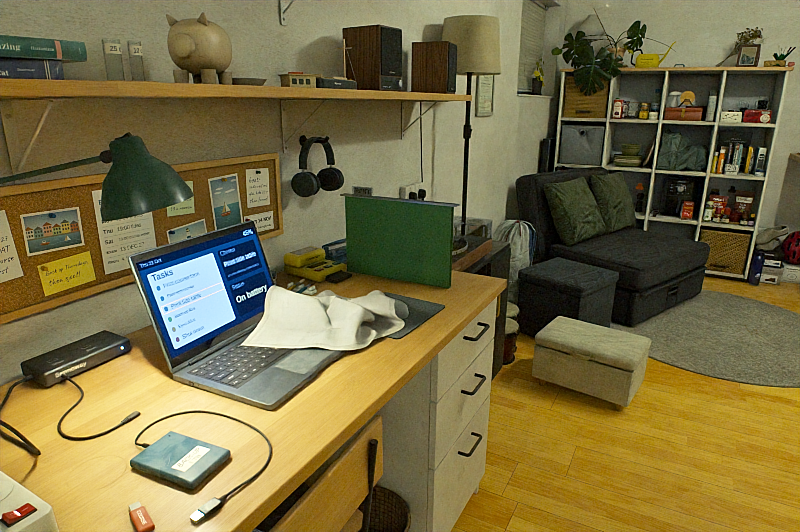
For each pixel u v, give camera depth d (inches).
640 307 113.06
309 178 57.21
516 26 121.13
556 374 87.35
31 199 35.01
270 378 34.97
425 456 47.97
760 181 141.52
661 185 161.37
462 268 66.78
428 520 50.14
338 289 53.21
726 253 144.62
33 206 35.19
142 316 44.81
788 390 89.05
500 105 119.35
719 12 142.65
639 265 110.73
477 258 71.40
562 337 86.16
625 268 111.92
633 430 78.34
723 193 153.71
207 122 47.78
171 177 28.83
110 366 37.29
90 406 32.29
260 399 32.47
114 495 24.90
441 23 86.71
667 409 83.74
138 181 27.52
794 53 137.01
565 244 125.31
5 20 32.25
